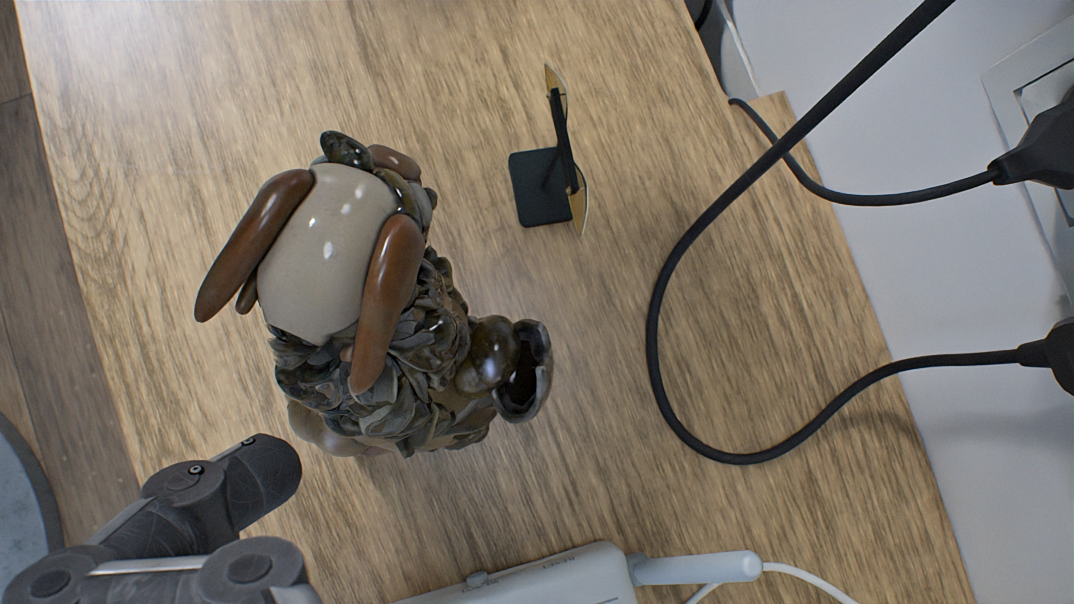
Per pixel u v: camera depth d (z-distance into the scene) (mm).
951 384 360
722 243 394
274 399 353
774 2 394
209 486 152
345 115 376
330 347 181
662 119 399
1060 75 234
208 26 372
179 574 111
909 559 385
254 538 120
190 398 347
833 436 388
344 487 352
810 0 364
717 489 376
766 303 393
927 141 321
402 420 211
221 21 374
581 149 390
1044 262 278
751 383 386
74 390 910
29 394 901
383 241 173
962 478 374
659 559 297
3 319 908
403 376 201
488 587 328
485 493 360
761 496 379
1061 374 239
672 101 401
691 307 387
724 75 460
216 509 152
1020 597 353
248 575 110
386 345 174
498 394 280
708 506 374
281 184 172
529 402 283
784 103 410
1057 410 295
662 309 385
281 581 110
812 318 395
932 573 386
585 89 395
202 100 367
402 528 353
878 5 319
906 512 388
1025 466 324
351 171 180
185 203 359
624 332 380
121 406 342
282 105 372
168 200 358
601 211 387
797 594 374
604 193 389
